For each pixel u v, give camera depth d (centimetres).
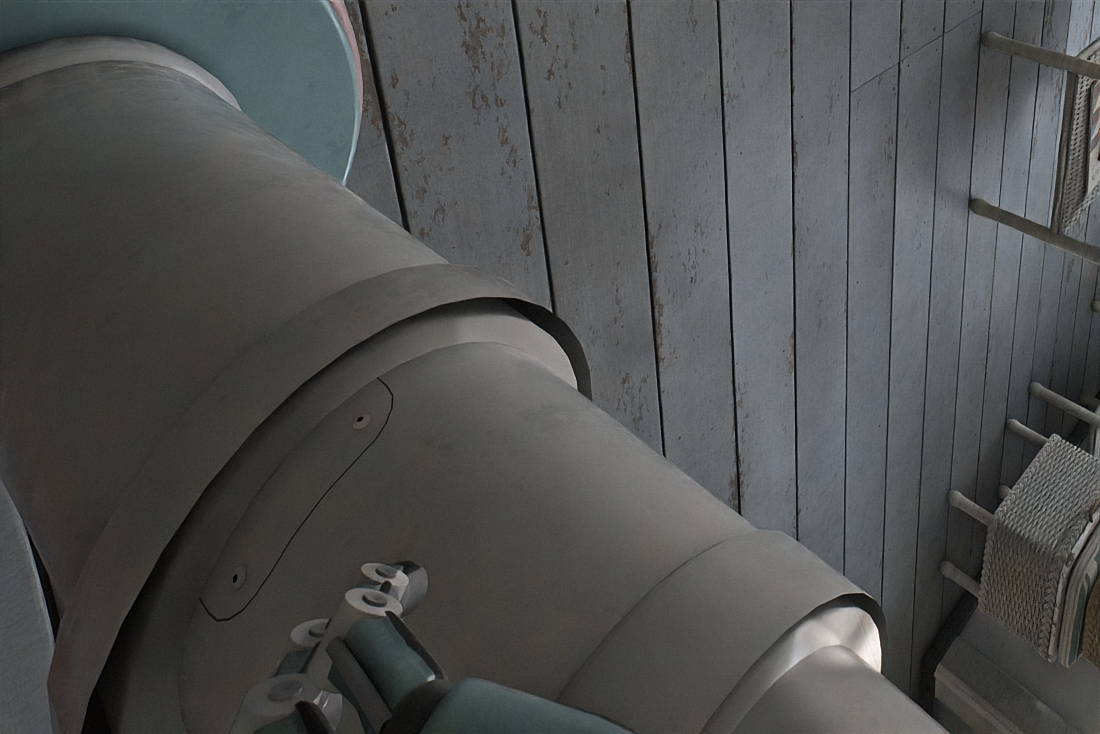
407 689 12.7
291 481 28.0
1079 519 219.3
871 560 200.3
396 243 37.8
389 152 87.5
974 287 210.6
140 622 27.4
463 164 93.7
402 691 12.7
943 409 212.9
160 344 32.3
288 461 28.5
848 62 146.3
